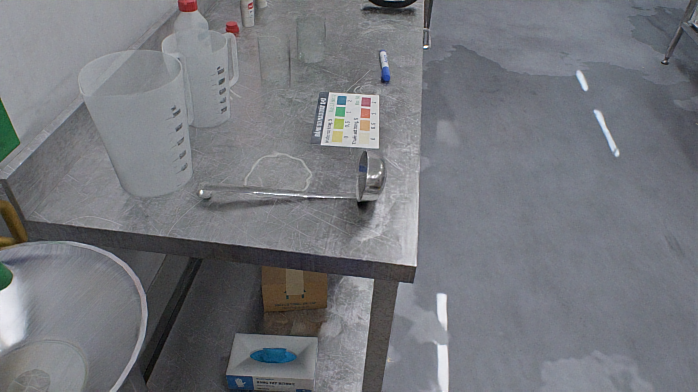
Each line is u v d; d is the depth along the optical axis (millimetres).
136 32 1206
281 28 1384
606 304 1859
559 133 2710
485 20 3851
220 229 798
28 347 668
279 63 1229
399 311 1799
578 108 2916
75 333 676
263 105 1081
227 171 908
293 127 1022
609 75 3244
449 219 2170
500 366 1652
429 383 1597
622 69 3316
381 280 816
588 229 2157
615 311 1837
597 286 1922
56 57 933
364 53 1288
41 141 818
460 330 1750
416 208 853
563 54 3453
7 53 815
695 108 2969
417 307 1816
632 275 1971
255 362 1289
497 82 3114
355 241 790
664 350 1722
